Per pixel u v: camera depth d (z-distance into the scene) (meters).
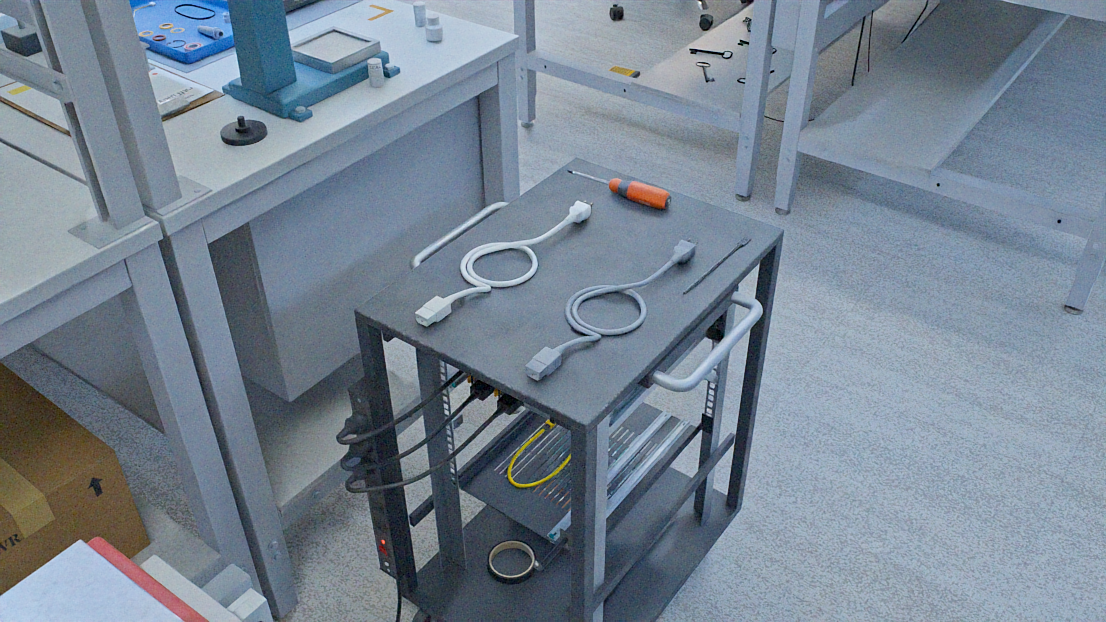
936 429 2.277
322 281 1.699
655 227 1.570
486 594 1.778
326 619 1.883
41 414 1.593
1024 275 2.752
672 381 1.323
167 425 1.502
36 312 1.220
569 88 3.706
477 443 2.249
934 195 3.089
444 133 1.823
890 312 2.623
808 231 2.932
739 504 1.932
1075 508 2.090
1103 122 3.470
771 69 3.144
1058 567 1.970
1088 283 2.546
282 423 1.890
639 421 1.818
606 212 1.606
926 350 2.499
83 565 1.108
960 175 2.643
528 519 1.637
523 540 1.874
